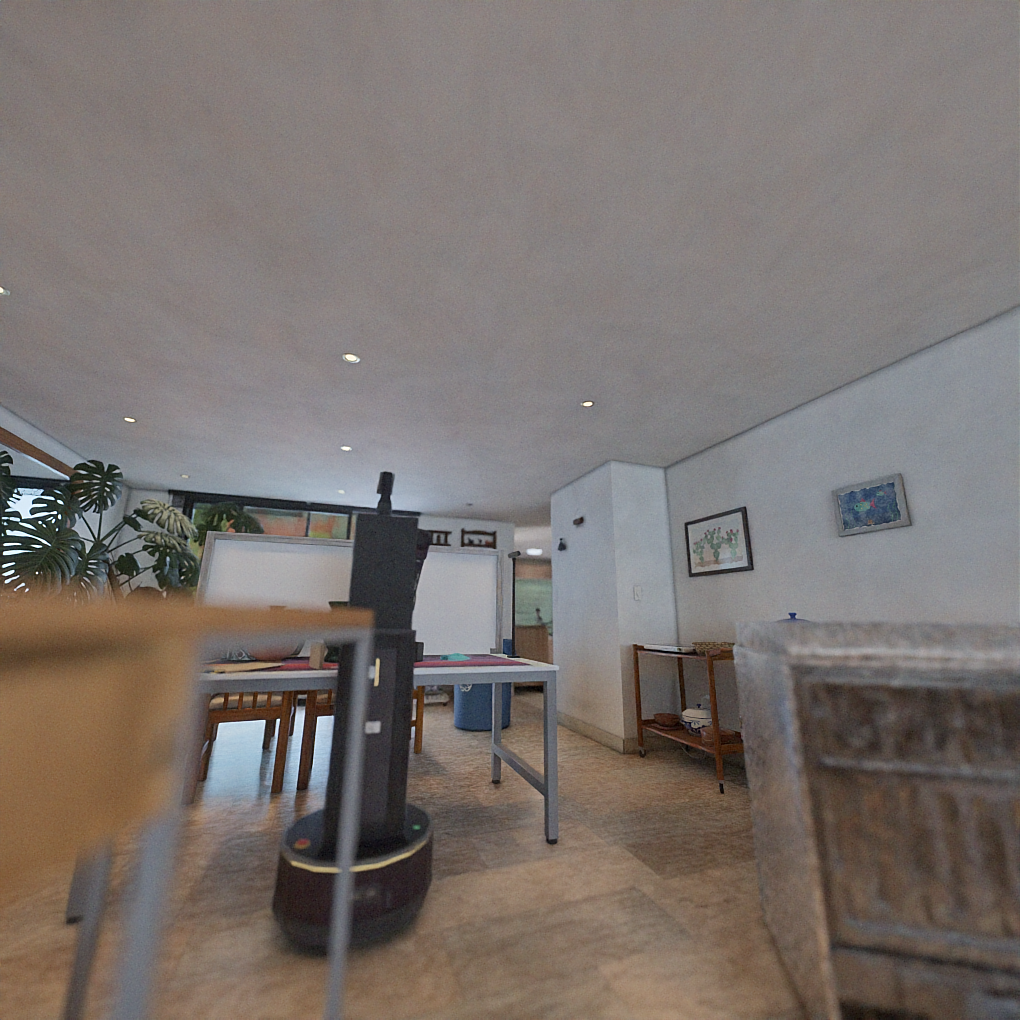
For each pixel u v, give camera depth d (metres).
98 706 0.332
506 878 1.743
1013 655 1.038
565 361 2.478
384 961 1.313
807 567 2.811
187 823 2.180
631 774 2.946
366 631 0.958
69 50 1.138
